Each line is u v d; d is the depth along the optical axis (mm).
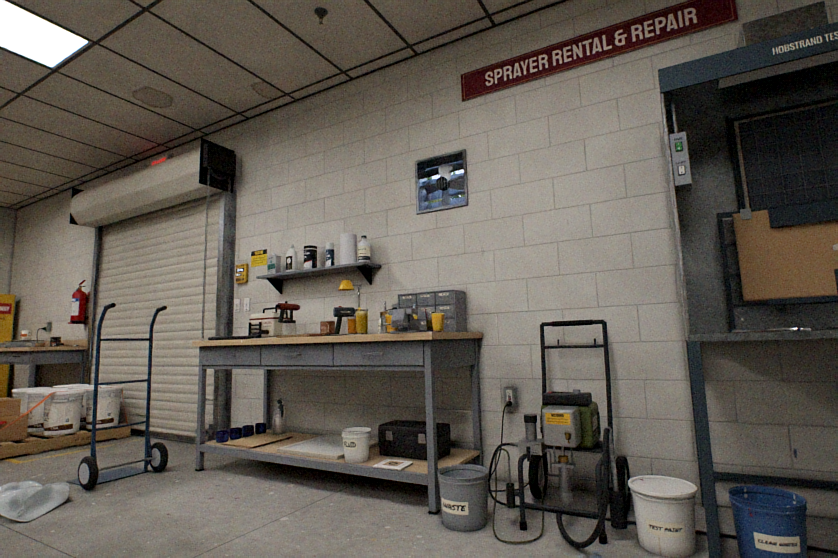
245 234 4168
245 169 4266
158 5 2829
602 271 2624
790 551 1576
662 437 2388
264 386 3759
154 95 3851
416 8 2939
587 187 2716
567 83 2841
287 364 2846
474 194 3076
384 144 3494
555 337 2715
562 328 2701
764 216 2014
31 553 1909
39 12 2838
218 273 4157
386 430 2752
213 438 3959
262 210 4090
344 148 3689
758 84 1994
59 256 5944
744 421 2222
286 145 4027
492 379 2878
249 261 4103
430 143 3291
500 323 2891
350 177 3625
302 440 3242
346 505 2426
